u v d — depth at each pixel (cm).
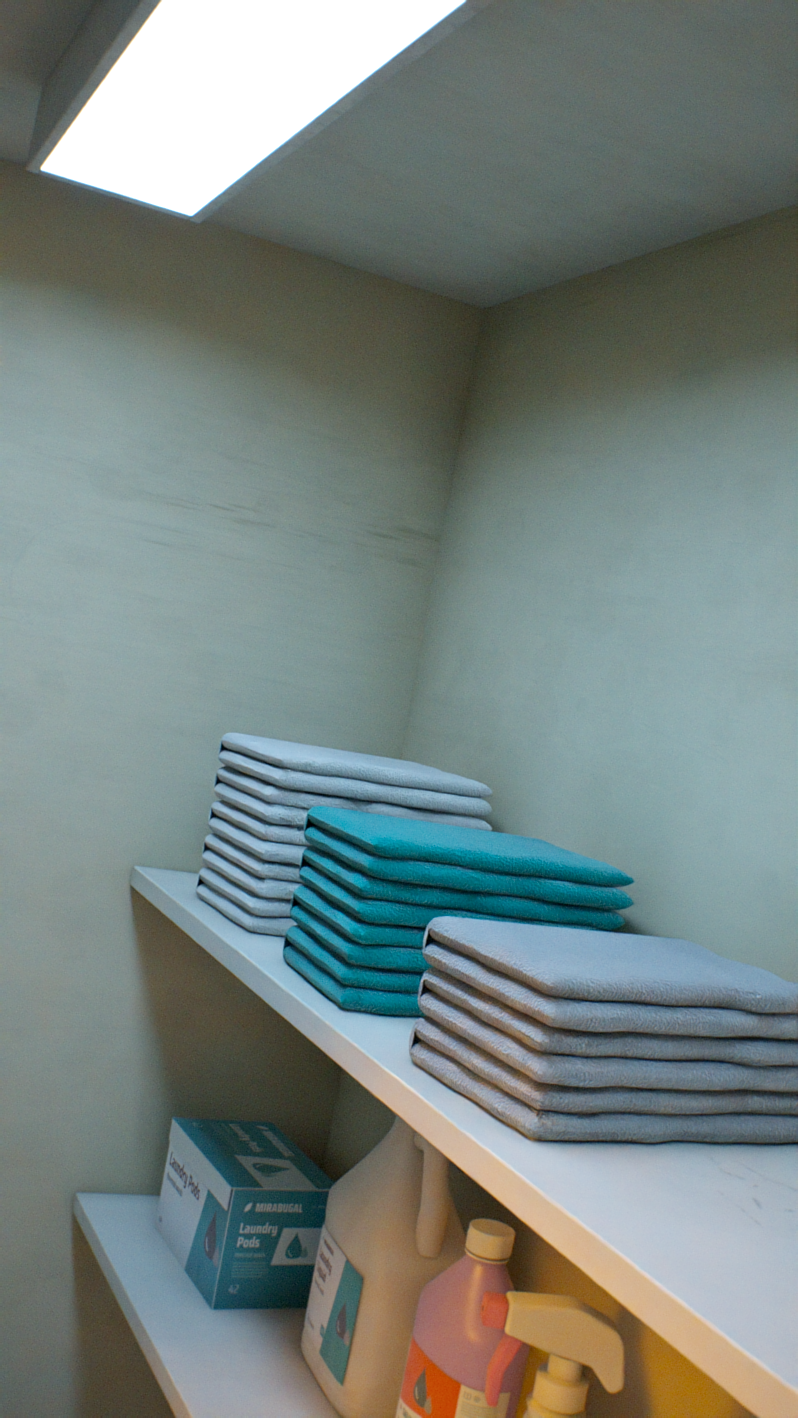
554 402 150.7
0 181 146.6
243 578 161.1
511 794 145.6
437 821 139.5
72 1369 161.1
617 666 131.8
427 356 167.7
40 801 154.2
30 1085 156.4
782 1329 62.8
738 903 111.0
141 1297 136.0
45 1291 159.1
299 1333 134.9
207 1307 136.6
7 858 153.3
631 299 139.9
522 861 113.1
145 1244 148.4
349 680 167.4
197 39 91.3
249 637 162.0
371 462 166.0
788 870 106.4
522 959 87.4
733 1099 91.6
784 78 96.5
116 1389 163.5
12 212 147.4
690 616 122.8
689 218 126.9
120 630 156.0
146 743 158.3
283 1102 168.8
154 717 158.4
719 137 108.3
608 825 129.0
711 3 88.3
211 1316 134.9
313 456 163.1
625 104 105.8
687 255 132.1
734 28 90.9
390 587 168.4
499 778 148.4
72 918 156.7
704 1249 71.3
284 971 118.5
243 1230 137.0
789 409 115.0
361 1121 164.3
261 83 96.6
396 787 137.3
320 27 86.3
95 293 151.6
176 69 96.8
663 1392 108.9
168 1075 162.7
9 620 151.1
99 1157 160.3
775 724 110.5
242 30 88.7
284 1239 139.0
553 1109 84.9
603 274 145.6
